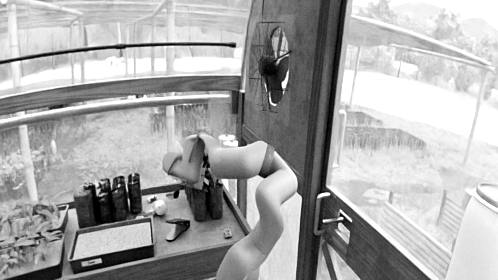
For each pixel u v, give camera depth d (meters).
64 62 16.245
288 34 1.294
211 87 1.815
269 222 0.986
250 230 1.544
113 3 4.015
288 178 1.027
